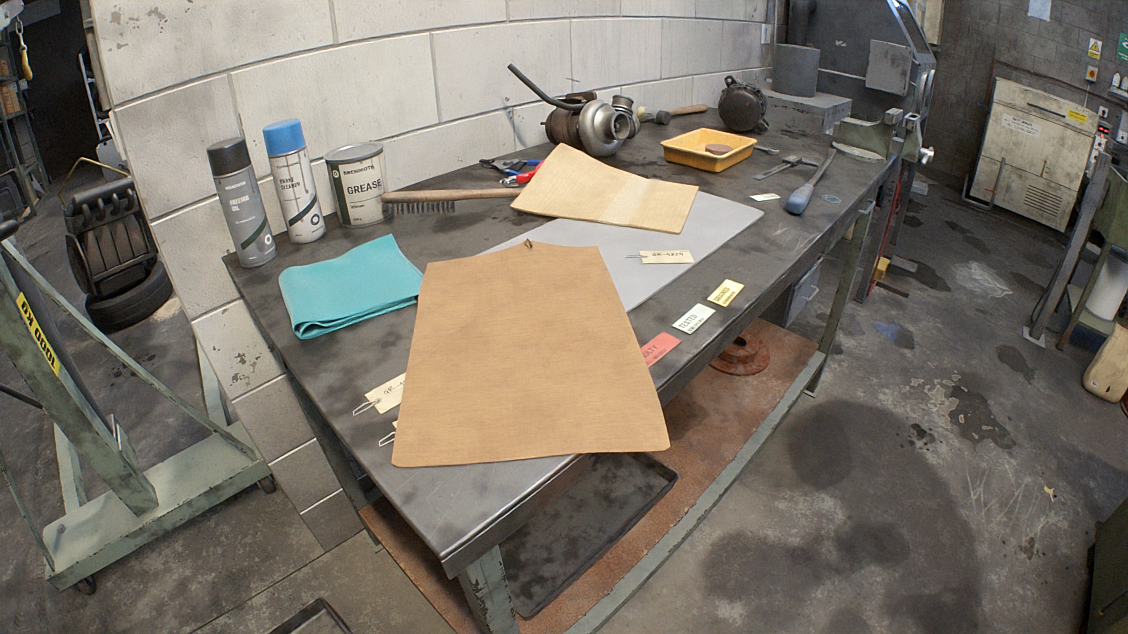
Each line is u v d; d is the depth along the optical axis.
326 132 0.828
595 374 0.481
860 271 2.359
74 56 5.942
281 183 0.707
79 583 0.908
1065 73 2.612
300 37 0.718
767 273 0.631
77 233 1.895
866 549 1.108
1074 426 1.284
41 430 1.490
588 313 0.560
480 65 0.997
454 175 1.007
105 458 0.921
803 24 1.655
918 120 0.991
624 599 0.924
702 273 0.636
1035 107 2.417
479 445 0.410
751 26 1.716
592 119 0.993
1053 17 2.473
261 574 1.122
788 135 1.260
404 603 1.089
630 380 0.470
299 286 0.606
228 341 0.834
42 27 5.217
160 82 0.585
